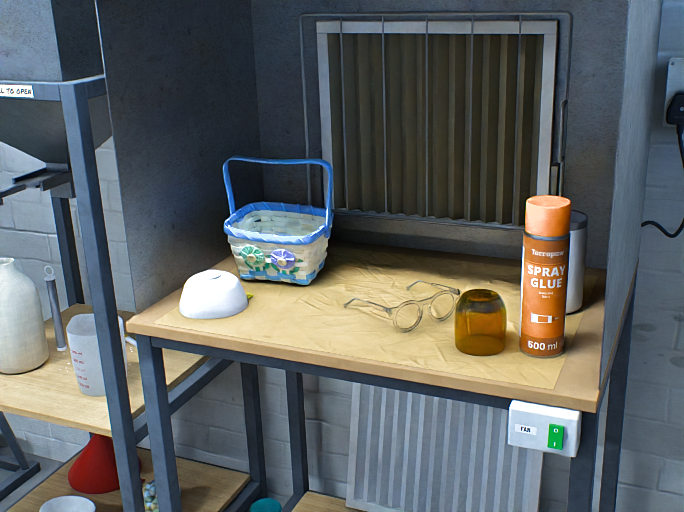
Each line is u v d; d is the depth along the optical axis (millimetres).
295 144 1755
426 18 1510
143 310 1470
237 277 1604
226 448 2302
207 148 1602
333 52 1636
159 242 1492
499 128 1558
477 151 1588
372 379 1289
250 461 2183
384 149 1628
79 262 2293
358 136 1674
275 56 1707
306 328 1376
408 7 1563
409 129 1622
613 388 1699
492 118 1551
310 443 2175
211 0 1561
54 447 2595
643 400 1769
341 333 1354
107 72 1316
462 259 1654
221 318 1426
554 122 1525
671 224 1626
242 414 2237
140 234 1438
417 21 1538
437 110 1583
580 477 1199
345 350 1296
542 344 1239
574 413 1141
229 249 1718
